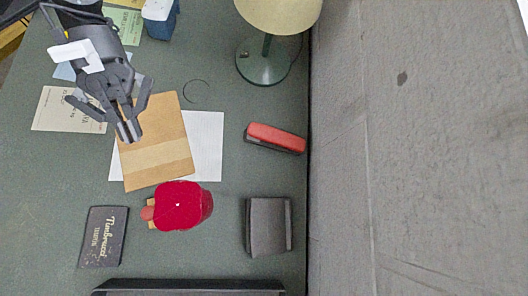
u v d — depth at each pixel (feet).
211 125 1.855
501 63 0.582
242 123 1.899
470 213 0.621
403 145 0.894
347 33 1.500
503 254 0.538
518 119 0.535
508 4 0.584
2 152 1.594
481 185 0.600
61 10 0.957
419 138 0.819
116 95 1.176
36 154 1.621
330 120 1.633
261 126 1.712
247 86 1.994
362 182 1.150
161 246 1.582
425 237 0.753
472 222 0.613
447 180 0.697
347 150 1.337
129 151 1.700
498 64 0.589
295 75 2.092
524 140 0.520
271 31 1.336
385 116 1.022
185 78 1.932
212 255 1.612
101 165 1.663
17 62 1.769
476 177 0.615
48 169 1.607
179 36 2.028
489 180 0.583
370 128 1.128
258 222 1.494
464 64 0.680
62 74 1.790
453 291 0.652
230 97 1.945
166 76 1.912
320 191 1.678
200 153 1.783
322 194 1.635
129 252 1.546
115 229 1.520
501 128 0.568
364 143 1.168
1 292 1.397
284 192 1.799
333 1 1.810
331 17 1.819
